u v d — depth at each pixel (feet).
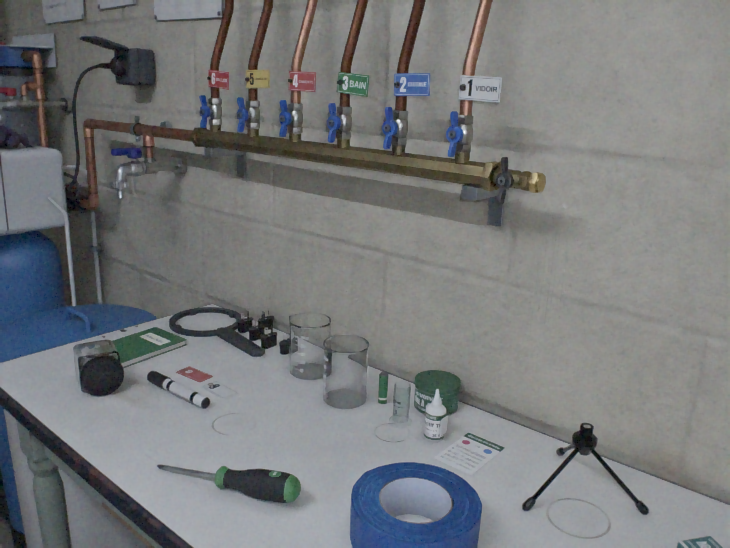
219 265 4.474
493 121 2.899
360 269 3.609
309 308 3.947
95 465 2.585
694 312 2.492
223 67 4.045
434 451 2.815
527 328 2.995
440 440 2.892
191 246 4.654
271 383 3.387
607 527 2.344
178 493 2.440
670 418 2.630
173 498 2.408
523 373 3.057
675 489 2.588
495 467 2.710
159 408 3.070
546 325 2.928
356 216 3.566
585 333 2.811
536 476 2.655
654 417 2.675
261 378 3.439
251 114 3.522
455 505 2.190
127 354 3.562
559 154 2.733
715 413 2.500
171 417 2.994
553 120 2.715
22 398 3.087
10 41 6.055
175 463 2.633
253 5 3.766
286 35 3.627
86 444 2.731
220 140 3.710
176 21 4.266
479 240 3.081
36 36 5.611
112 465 2.593
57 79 5.549
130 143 4.928
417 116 3.160
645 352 2.649
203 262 4.594
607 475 2.676
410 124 3.199
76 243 5.896
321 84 3.525
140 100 4.732
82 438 2.775
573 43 2.592
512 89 2.807
